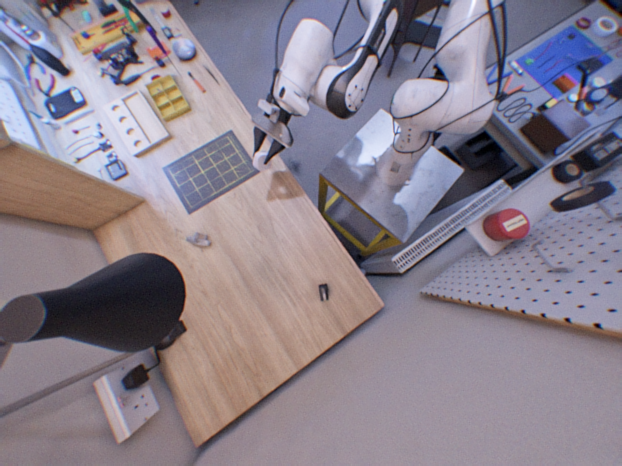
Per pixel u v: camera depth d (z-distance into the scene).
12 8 0.774
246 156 0.737
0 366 0.180
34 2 1.064
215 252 0.669
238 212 0.697
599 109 0.913
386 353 0.437
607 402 0.172
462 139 1.782
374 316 0.668
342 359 0.537
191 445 0.554
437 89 0.475
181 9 2.058
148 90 0.778
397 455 0.238
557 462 0.160
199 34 1.995
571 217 0.423
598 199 0.321
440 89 0.475
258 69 1.916
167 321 0.232
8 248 0.456
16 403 0.319
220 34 1.997
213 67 0.819
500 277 0.388
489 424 0.209
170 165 0.728
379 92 1.874
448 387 0.275
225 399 0.584
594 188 0.335
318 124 1.801
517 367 0.243
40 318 0.150
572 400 0.187
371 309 0.637
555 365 0.220
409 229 0.805
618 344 0.203
